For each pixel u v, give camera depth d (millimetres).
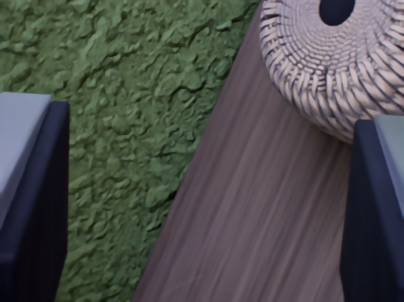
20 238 89
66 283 472
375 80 342
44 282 104
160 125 481
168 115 482
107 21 446
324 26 358
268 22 374
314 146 437
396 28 340
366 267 102
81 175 460
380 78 341
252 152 456
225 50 494
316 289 418
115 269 488
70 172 456
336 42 353
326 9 361
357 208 110
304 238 428
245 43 475
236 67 475
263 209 445
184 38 476
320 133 437
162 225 499
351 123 356
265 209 444
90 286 481
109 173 470
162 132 483
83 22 438
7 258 86
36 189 97
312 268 422
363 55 345
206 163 471
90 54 445
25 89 429
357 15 351
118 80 458
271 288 432
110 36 449
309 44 360
